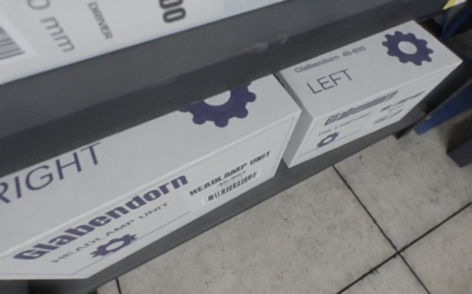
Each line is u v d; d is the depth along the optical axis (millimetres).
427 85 469
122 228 330
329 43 167
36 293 433
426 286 541
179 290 528
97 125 128
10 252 235
